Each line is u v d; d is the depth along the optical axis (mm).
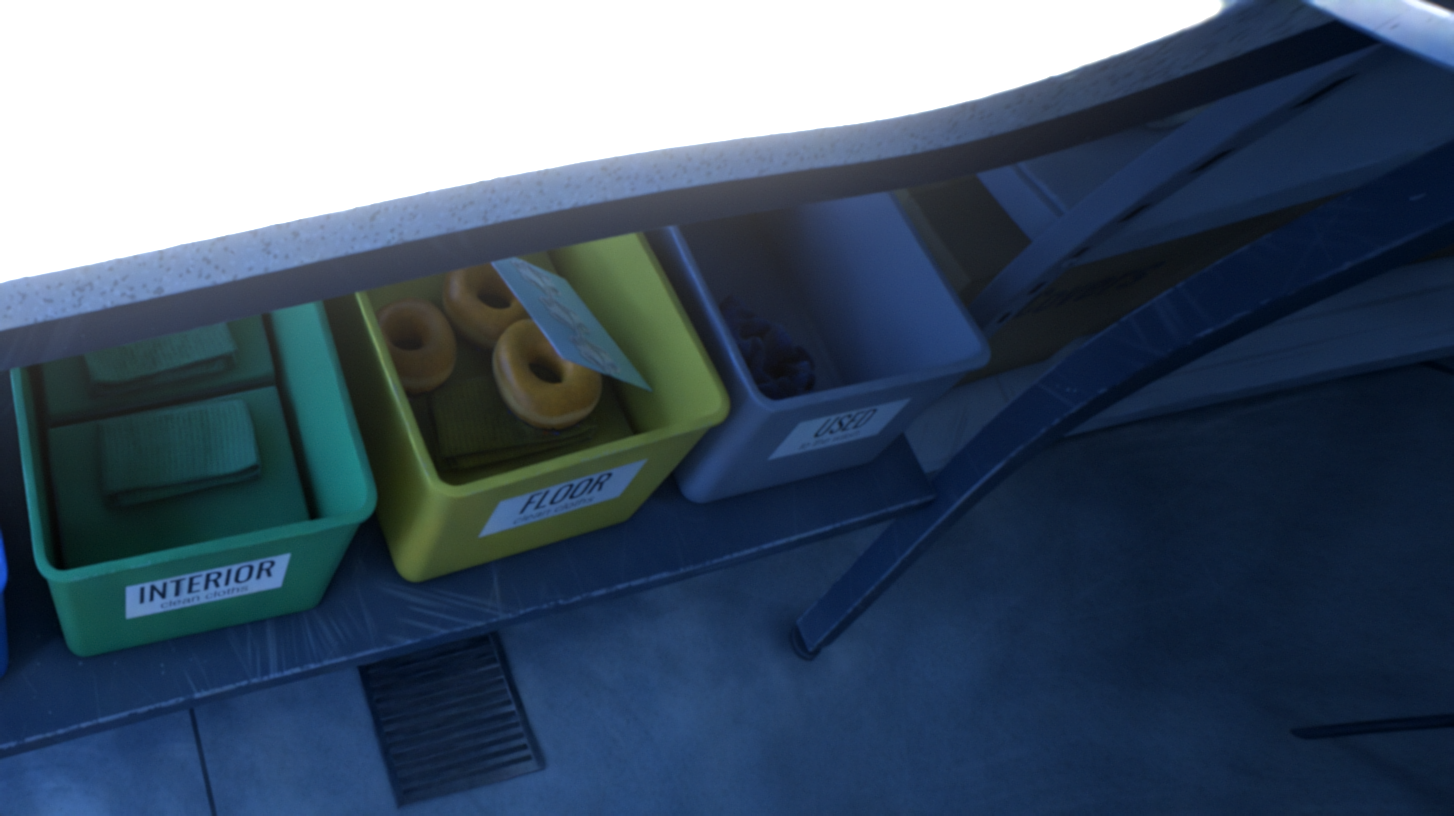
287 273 515
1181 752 1276
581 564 1009
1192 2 499
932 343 967
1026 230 1032
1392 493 1430
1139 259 1233
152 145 458
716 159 478
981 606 1358
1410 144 1007
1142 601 1363
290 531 825
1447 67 466
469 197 460
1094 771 1262
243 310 528
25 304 442
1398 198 777
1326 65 876
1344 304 1431
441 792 1247
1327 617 1356
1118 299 1309
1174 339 841
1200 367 1399
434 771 1260
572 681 1312
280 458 973
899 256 992
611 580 1002
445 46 487
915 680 1312
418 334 995
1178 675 1319
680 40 494
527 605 990
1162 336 846
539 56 485
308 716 1289
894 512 1046
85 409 997
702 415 910
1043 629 1344
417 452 858
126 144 459
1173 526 1412
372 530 1023
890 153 503
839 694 1305
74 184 449
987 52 497
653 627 1343
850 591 1208
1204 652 1333
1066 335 1357
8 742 930
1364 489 1433
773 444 950
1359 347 1401
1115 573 1381
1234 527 1411
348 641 973
